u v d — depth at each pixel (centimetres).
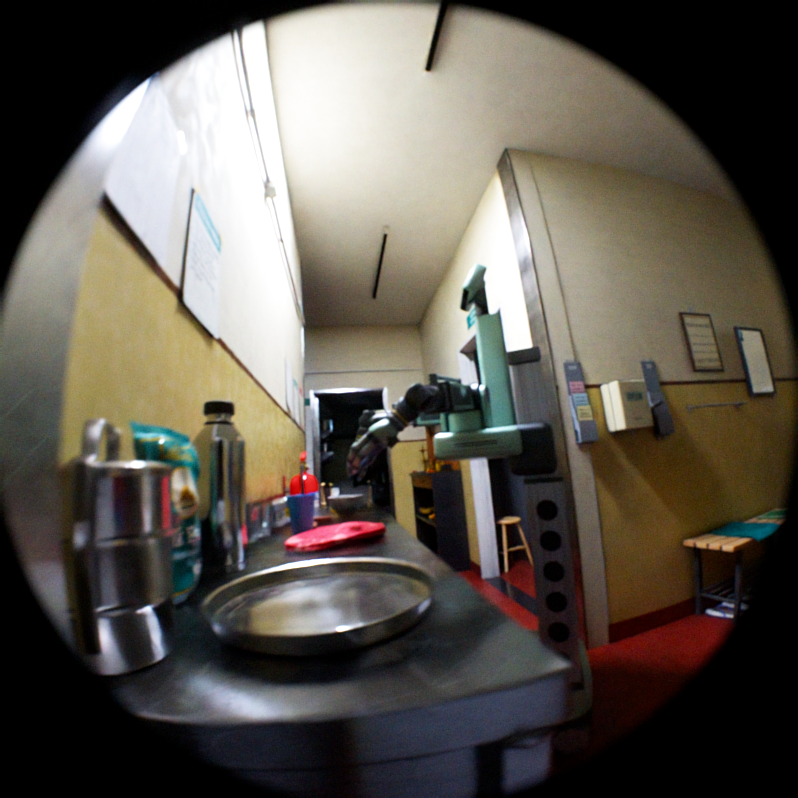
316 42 142.5
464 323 318.2
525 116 191.9
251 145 126.1
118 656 22.0
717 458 194.7
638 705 109.4
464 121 195.6
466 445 112.8
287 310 225.6
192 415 71.6
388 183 242.9
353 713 19.2
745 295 227.4
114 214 43.5
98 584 22.5
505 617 31.1
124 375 47.3
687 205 235.7
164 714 17.7
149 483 27.2
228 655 26.6
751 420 205.1
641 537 177.6
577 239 209.5
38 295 12.0
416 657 25.5
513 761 19.5
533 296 201.0
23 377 11.3
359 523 89.2
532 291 201.6
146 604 24.7
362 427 155.9
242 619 34.3
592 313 199.9
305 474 179.9
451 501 338.9
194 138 70.4
